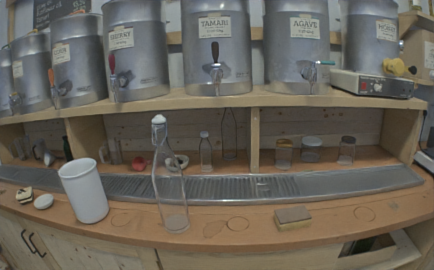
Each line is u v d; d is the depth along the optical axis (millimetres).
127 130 1061
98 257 603
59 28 624
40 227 582
